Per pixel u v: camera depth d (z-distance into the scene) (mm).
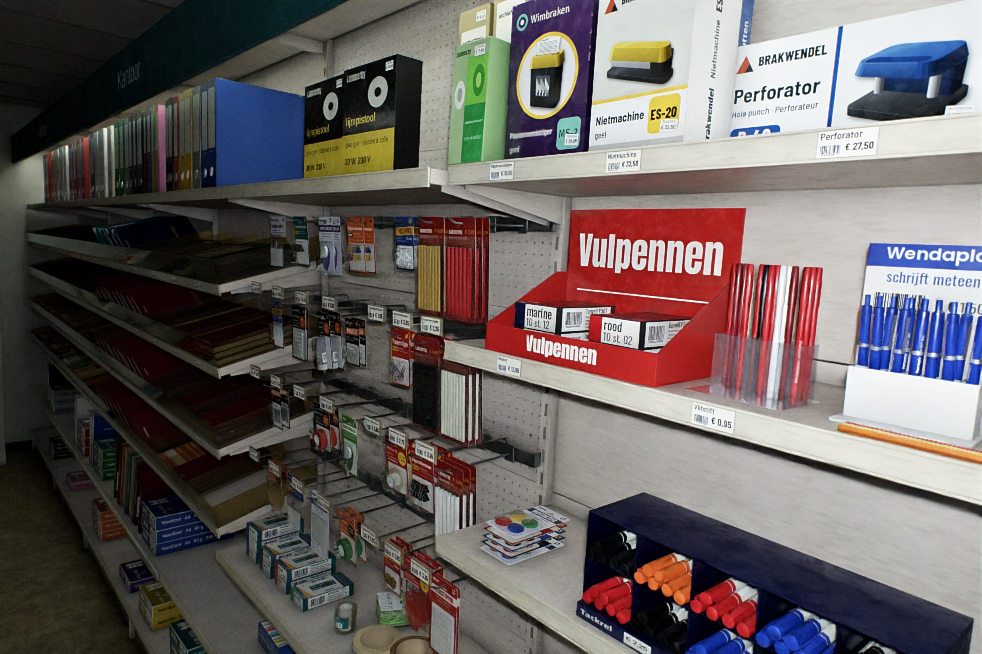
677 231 1047
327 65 2034
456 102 1102
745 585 876
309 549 1924
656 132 842
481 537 1221
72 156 3615
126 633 2914
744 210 964
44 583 3286
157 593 2759
